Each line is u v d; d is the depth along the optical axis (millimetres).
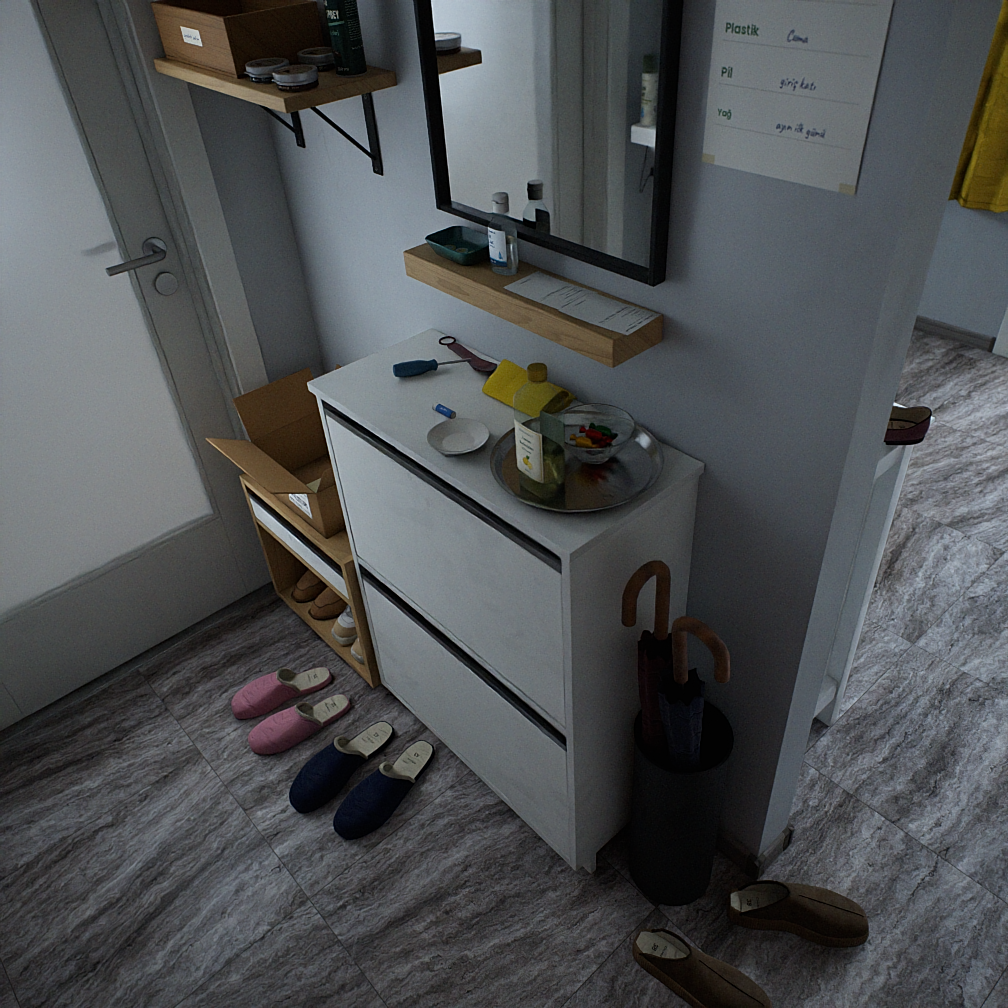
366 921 1758
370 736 2090
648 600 1435
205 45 1523
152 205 1877
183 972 1705
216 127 1818
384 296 1852
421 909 1770
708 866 1701
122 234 1863
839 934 1642
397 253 1736
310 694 2227
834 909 1652
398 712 2164
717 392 1257
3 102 1642
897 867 1784
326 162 1782
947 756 1980
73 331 1897
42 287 1819
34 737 2177
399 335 1880
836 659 1933
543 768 1628
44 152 1718
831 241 1017
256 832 1929
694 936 1697
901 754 1990
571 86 1187
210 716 2192
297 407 2135
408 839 1892
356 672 2276
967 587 2391
